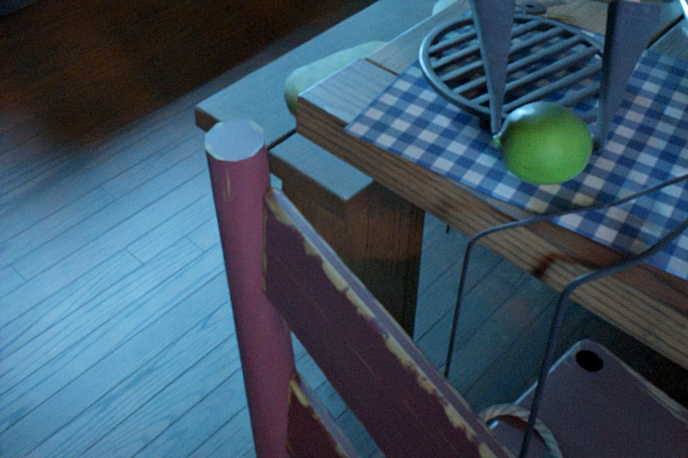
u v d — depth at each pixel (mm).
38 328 1552
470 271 1660
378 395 366
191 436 1381
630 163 735
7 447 1366
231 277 452
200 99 2104
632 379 926
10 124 2026
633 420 886
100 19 2403
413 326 1495
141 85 2151
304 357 1502
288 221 402
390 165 759
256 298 453
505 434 874
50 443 1371
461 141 759
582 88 822
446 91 785
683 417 889
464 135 766
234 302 465
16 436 1381
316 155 1231
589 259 648
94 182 1864
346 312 372
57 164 1912
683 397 1437
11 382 1462
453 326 733
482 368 1483
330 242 1519
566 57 865
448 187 719
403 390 346
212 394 1443
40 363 1492
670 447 862
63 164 1912
